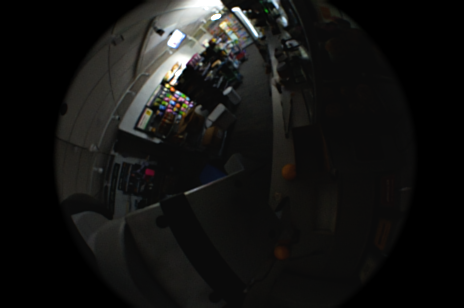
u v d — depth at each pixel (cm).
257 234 5.4
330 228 25.0
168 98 355.0
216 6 134.2
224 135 202.7
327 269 17.3
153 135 317.5
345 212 23.0
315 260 23.1
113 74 66.9
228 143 218.0
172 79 355.2
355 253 13.1
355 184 23.3
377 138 17.0
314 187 32.6
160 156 427.9
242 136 198.4
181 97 404.9
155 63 222.3
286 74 52.7
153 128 296.8
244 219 5.7
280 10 7.7
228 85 278.2
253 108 202.2
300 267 25.2
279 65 51.2
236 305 79.8
